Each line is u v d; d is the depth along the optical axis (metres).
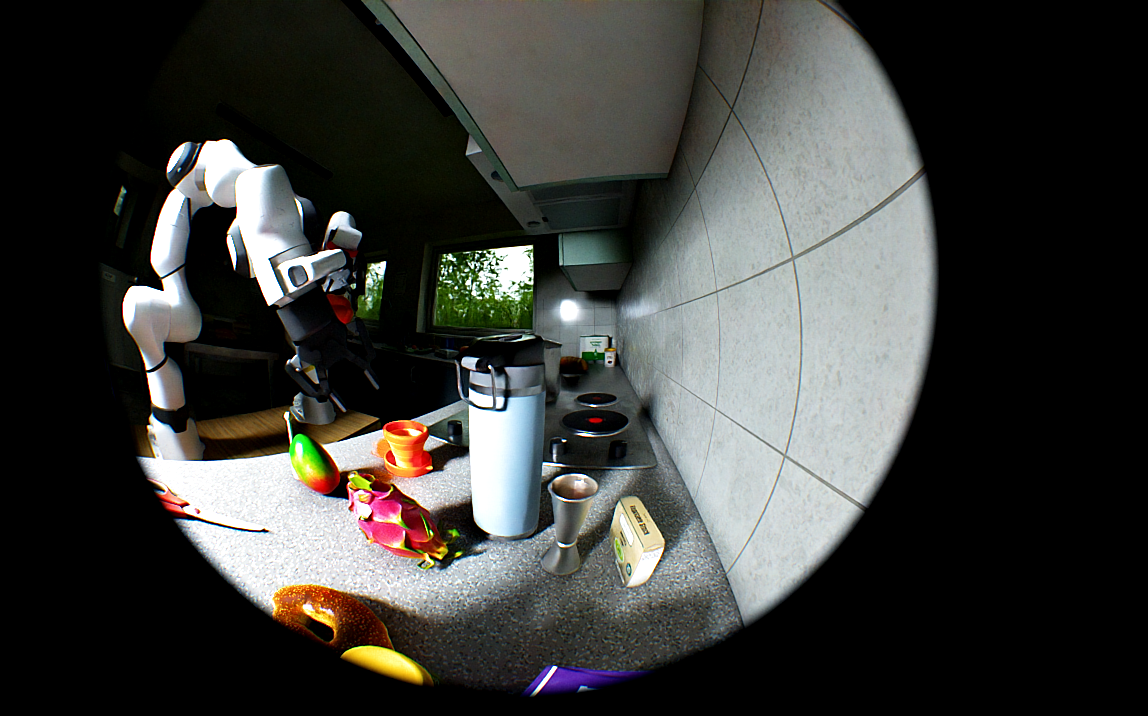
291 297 0.199
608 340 1.875
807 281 0.080
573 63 0.199
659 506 0.183
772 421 0.092
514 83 0.234
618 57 0.180
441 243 2.807
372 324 3.026
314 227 0.293
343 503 0.158
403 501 0.146
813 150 0.053
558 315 2.066
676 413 0.335
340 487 0.187
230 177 0.193
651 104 0.236
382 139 1.542
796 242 0.090
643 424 0.492
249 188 0.146
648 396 0.584
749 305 0.159
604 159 0.367
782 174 0.092
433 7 0.125
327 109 1.102
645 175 0.393
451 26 0.152
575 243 1.045
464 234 2.607
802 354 0.078
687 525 0.126
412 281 2.717
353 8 0.457
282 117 0.991
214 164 0.159
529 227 1.032
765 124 0.093
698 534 0.103
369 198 2.415
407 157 1.804
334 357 0.247
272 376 0.794
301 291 0.210
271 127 1.026
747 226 0.157
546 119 0.292
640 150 0.330
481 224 2.562
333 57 0.731
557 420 0.576
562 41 0.172
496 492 0.172
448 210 2.776
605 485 0.266
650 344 0.620
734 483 0.106
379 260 3.275
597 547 0.136
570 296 2.077
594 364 1.654
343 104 1.109
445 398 1.621
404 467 0.285
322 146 1.453
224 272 1.786
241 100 0.621
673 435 0.324
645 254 0.678
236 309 1.967
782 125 0.074
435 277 2.823
